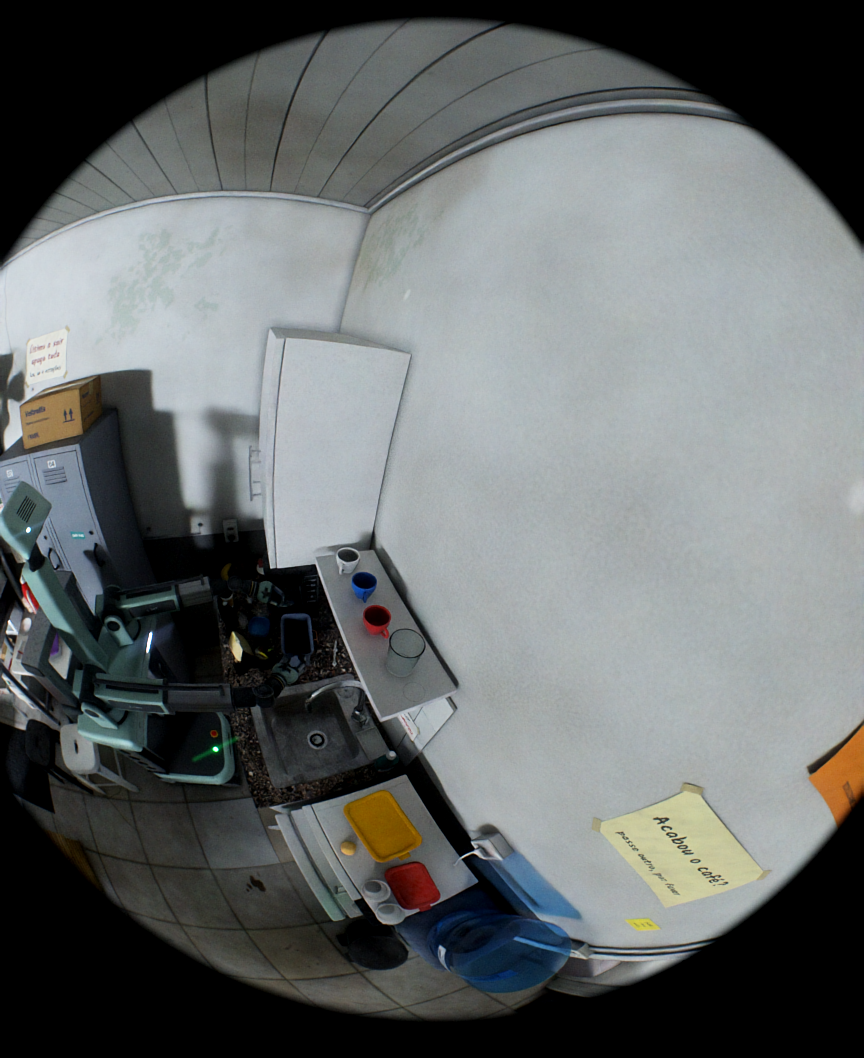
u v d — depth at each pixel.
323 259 0.927
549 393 0.371
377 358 0.620
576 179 0.232
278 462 0.644
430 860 0.503
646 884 0.162
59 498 0.525
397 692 0.541
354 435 0.705
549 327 0.352
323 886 0.451
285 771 0.872
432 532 0.636
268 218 0.695
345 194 0.693
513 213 0.347
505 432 0.446
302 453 0.663
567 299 0.318
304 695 1.083
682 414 0.234
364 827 0.521
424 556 0.671
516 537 0.446
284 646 1.092
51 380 0.472
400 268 0.678
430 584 0.659
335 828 0.534
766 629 0.165
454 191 0.450
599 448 0.323
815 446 0.119
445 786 0.690
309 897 0.642
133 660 0.674
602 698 0.324
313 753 0.987
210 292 0.777
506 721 0.478
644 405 0.268
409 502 0.709
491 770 0.516
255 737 0.836
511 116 0.208
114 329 0.599
